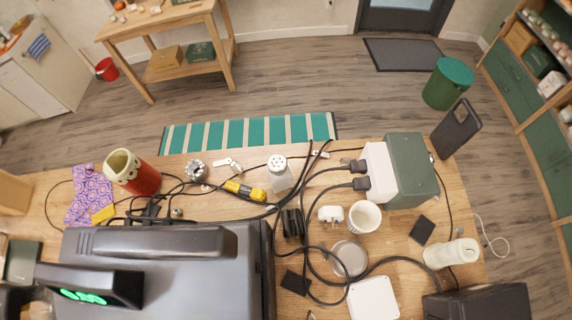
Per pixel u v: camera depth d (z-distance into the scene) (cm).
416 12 190.6
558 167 114.0
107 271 21.7
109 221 37.5
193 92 190.9
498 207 131.2
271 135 165.4
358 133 161.9
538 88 122.2
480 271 39.5
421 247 43.0
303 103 176.2
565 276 104.0
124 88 204.5
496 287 29.3
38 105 177.2
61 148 181.4
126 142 175.0
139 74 210.9
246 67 198.5
